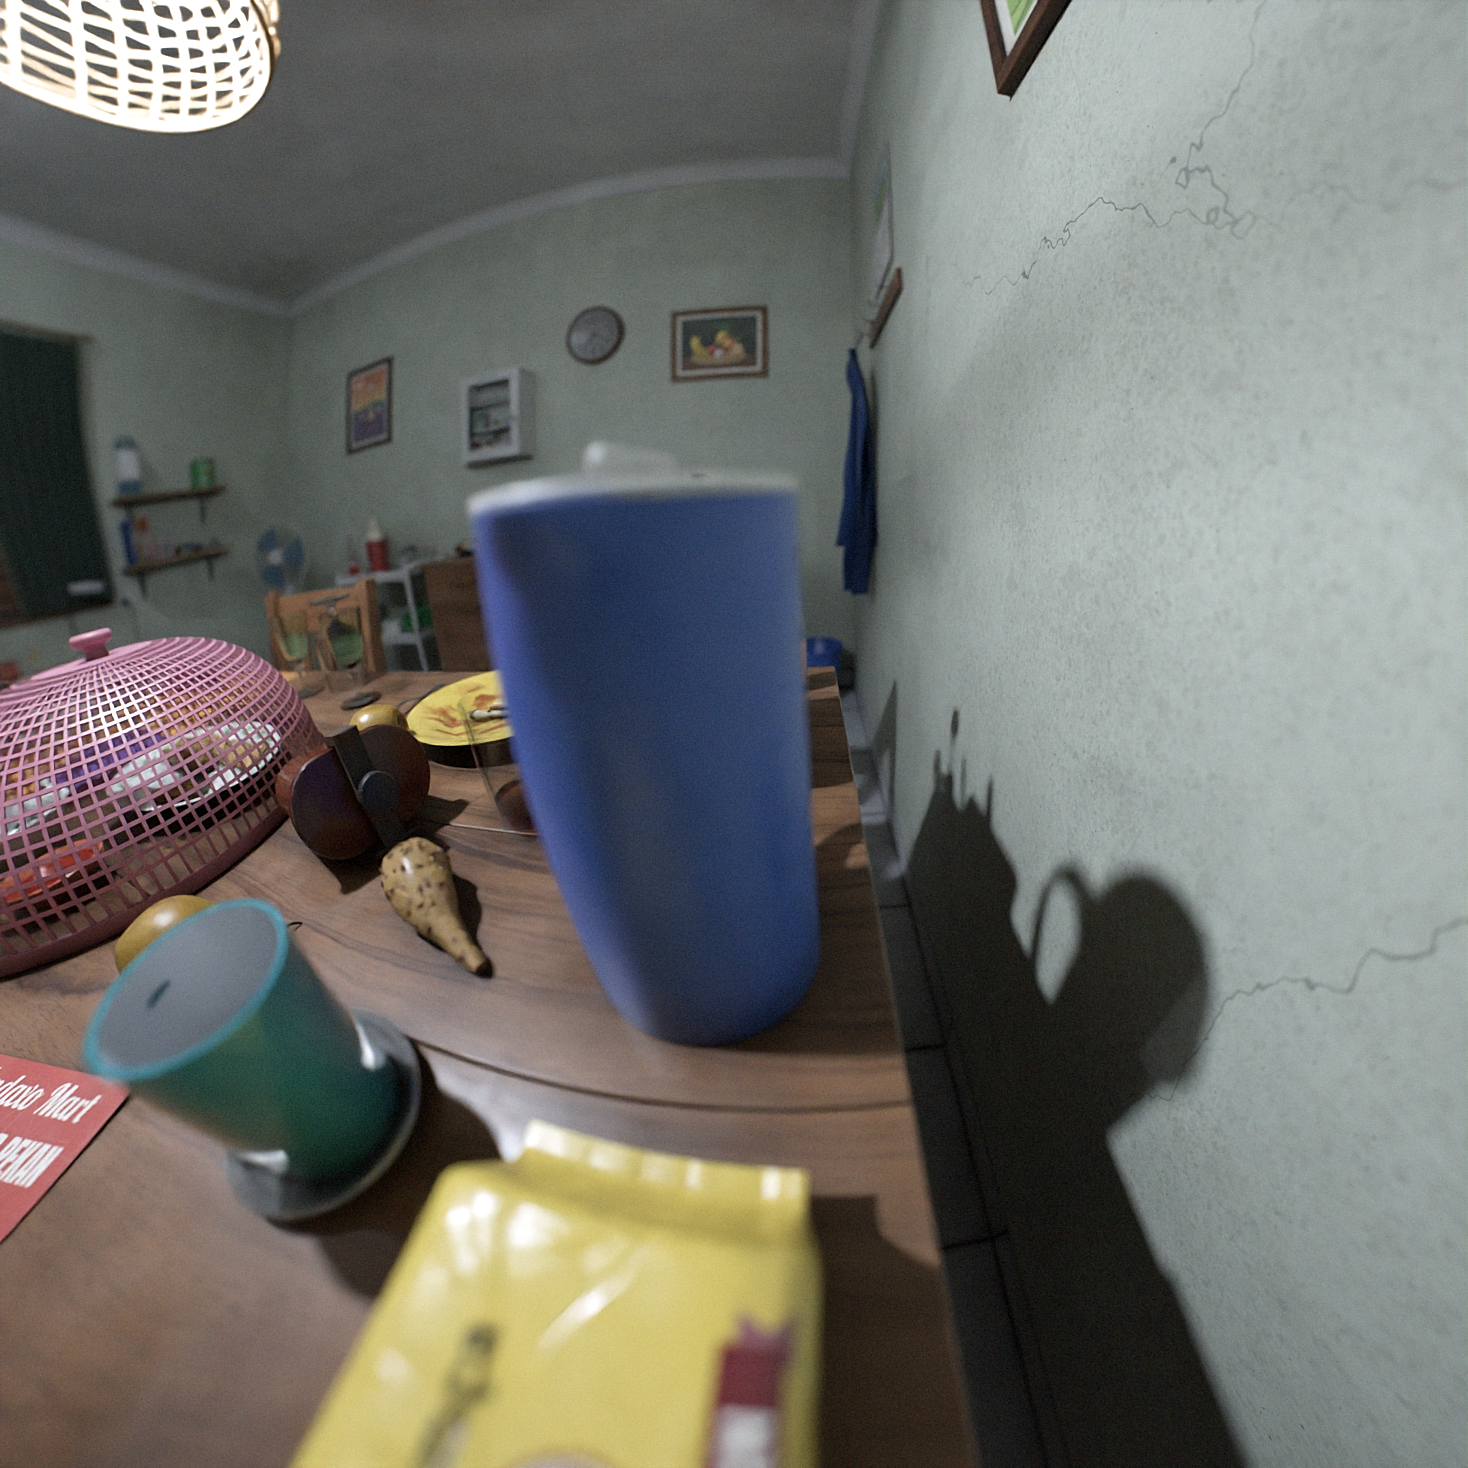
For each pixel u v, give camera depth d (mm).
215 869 162
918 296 838
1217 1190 116
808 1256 59
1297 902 152
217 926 77
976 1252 331
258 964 88
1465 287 53
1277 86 79
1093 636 371
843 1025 183
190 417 1058
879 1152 122
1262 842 185
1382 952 96
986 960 579
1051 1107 334
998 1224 350
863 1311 60
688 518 117
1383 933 98
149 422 825
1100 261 282
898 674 1270
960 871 723
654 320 1936
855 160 1535
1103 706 356
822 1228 91
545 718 123
